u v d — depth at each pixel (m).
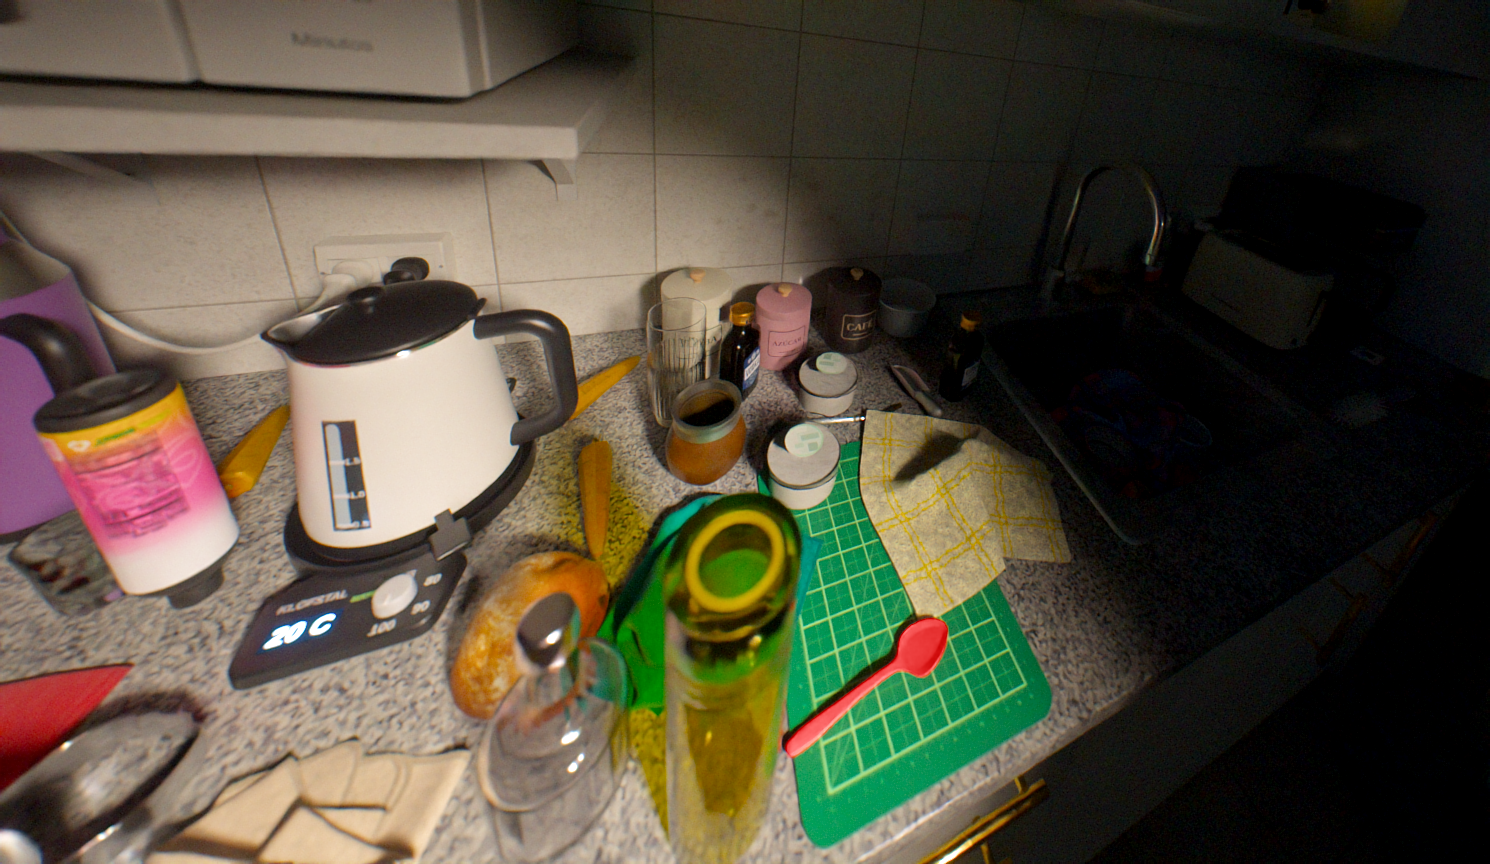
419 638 0.387
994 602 0.470
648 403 0.634
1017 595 0.481
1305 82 1.261
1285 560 0.558
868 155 0.827
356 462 0.396
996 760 0.370
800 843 0.320
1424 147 1.118
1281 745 1.074
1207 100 1.131
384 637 0.374
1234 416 0.885
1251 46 1.053
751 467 0.570
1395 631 1.339
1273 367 0.927
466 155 0.294
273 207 0.549
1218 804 0.973
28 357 0.385
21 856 0.240
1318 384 0.896
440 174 0.600
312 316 0.422
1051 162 1.001
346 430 0.388
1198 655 0.473
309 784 0.310
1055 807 0.601
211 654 0.361
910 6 0.766
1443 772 1.035
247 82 0.253
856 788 0.344
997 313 0.949
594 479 0.503
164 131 0.241
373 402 0.392
